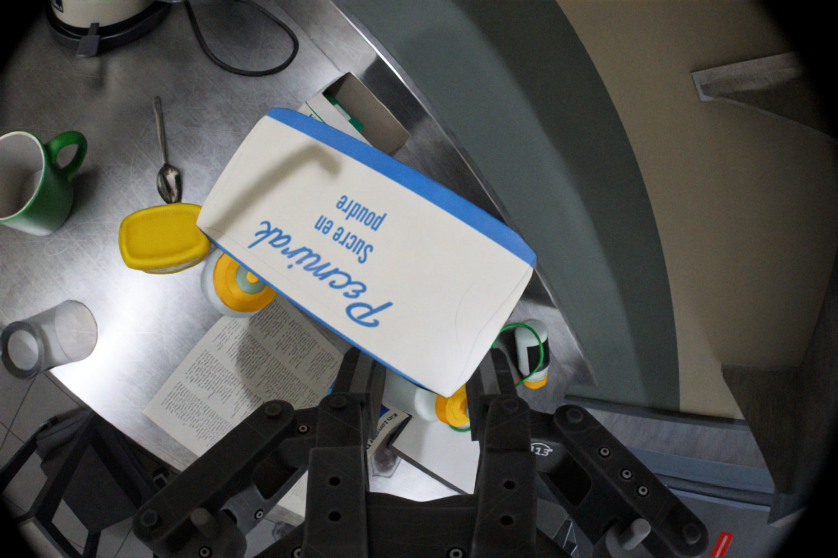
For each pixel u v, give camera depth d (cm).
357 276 9.0
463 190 49.5
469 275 8.9
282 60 36.5
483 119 39.2
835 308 17.0
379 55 36.5
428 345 8.8
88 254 23.9
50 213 18.2
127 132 25.7
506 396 9.4
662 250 37.1
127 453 70.1
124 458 68.2
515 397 9.3
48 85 18.2
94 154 23.5
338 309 9.0
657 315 46.2
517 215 49.7
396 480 46.6
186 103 29.6
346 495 5.9
